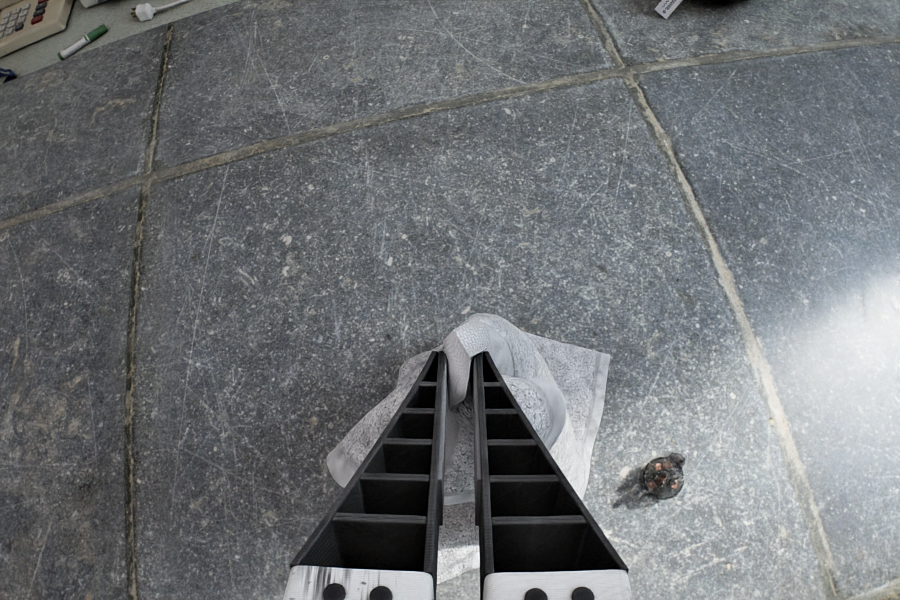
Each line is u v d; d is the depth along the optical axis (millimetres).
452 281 553
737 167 579
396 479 123
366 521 111
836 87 618
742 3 696
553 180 592
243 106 691
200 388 531
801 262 523
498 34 700
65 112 740
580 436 468
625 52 667
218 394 526
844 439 446
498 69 671
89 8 981
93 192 660
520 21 708
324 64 707
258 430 508
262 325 553
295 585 96
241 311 563
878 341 479
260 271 580
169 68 747
